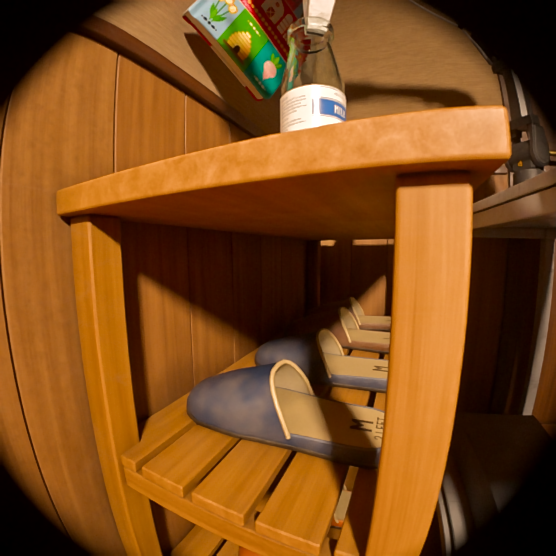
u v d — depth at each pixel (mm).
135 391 305
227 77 444
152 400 328
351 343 539
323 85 199
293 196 171
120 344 249
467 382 783
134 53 264
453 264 112
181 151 354
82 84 227
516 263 697
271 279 617
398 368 127
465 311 113
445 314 116
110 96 256
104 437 245
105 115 254
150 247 318
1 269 187
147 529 272
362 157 112
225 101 418
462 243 110
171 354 355
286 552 175
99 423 245
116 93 262
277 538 177
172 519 355
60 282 229
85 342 238
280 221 310
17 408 194
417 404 124
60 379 229
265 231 455
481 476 446
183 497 217
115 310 244
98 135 250
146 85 294
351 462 235
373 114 825
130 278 296
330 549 170
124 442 252
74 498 232
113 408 242
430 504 125
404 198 118
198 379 405
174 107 336
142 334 313
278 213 246
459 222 110
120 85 264
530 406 675
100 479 261
